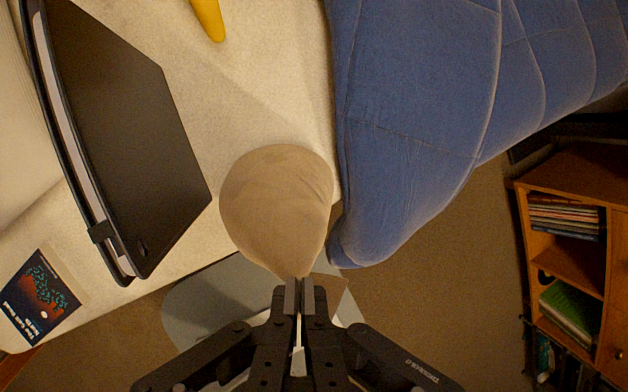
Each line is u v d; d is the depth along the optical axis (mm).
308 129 392
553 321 1015
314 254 193
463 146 385
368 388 121
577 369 876
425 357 1203
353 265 473
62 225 364
